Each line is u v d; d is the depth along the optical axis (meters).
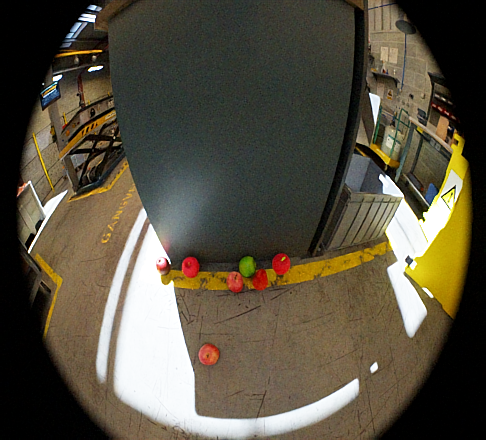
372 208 0.512
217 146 0.350
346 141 0.351
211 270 0.622
